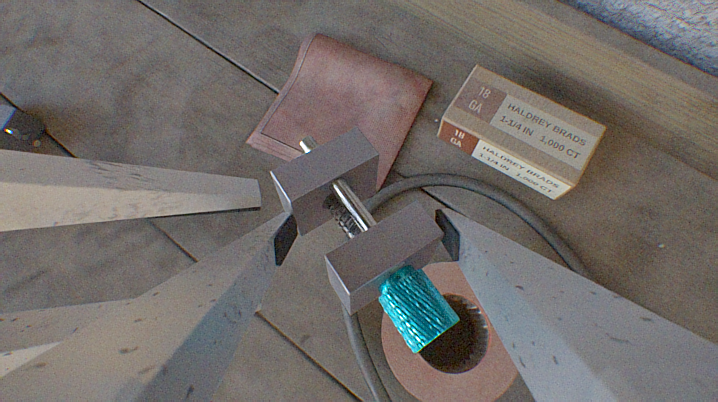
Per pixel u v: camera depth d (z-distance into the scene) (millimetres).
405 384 241
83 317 130
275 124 350
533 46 324
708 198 314
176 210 109
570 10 294
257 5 403
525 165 300
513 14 311
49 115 378
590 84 319
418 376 242
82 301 320
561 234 312
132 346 60
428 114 353
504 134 303
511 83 316
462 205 325
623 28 305
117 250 331
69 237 337
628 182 322
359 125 347
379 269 126
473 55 369
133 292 319
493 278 90
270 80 374
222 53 388
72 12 416
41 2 423
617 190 321
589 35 286
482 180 330
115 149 362
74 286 324
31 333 122
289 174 144
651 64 276
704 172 318
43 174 95
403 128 342
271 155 350
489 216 321
